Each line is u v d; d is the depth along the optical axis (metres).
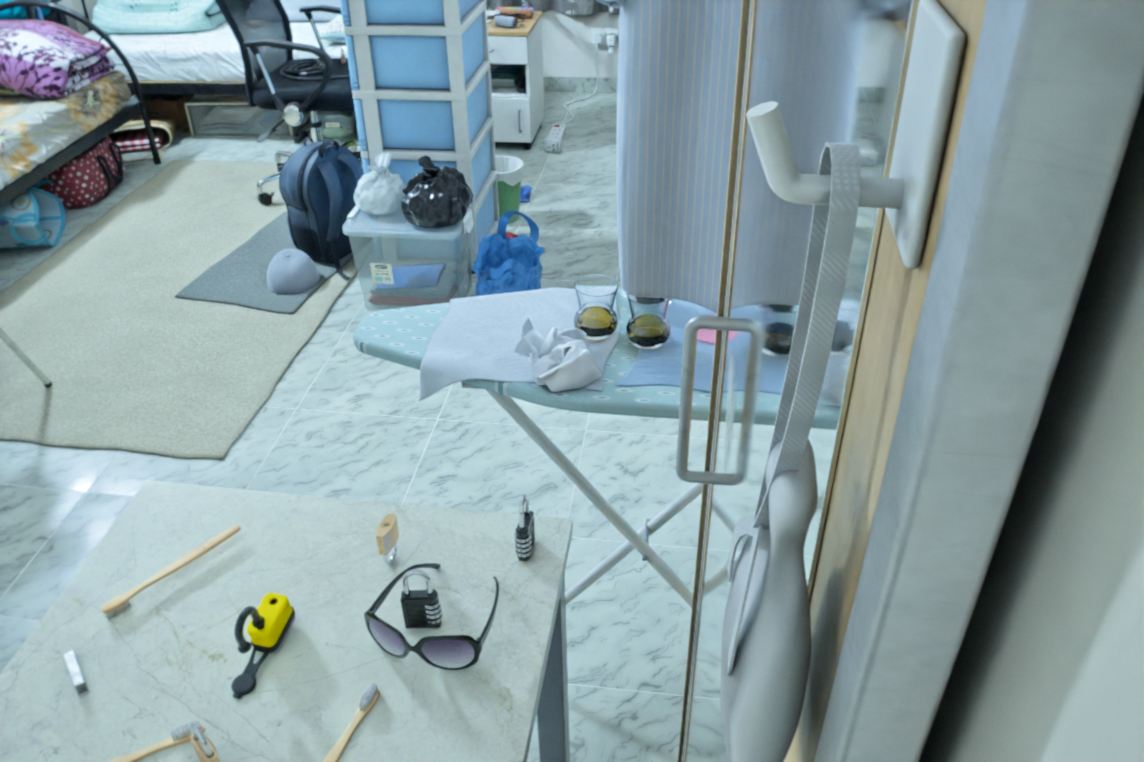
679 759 1.553
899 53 0.184
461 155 3.233
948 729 0.204
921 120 0.158
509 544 1.168
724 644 0.242
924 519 0.157
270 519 1.211
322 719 0.960
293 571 1.134
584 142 4.642
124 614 1.079
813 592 0.265
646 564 2.276
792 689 0.225
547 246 3.699
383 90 3.146
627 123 1.124
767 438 0.423
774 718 0.230
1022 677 0.164
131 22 4.641
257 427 2.755
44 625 1.065
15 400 2.880
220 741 0.938
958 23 0.148
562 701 1.344
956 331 0.137
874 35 0.213
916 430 0.153
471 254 3.453
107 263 3.646
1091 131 0.117
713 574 0.878
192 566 1.143
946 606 0.168
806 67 0.353
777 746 0.237
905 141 0.170
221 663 1.020
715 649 0.744
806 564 0.271
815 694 0.248
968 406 0.143
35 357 3.085
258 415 2.804
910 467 0.155
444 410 2.810
